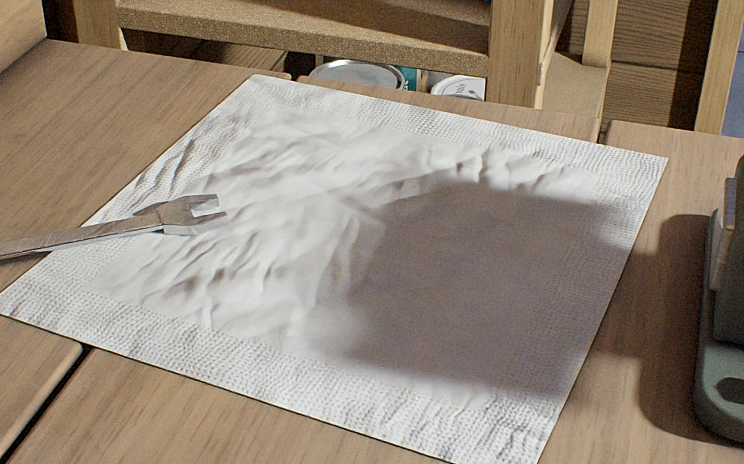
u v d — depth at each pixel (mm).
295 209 608
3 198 613
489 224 600
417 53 782
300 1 836
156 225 584
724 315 493
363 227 595
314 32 795
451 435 471
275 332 524
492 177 638
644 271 569
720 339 500
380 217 603
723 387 479
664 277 565
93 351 512
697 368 493
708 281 540
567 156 659
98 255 570
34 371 500
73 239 572
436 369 505
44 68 740
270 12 819
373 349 515
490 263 571
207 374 499
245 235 587
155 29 827
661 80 1699
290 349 514
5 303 537
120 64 747
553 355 514
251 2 833
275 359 508
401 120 690
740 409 468
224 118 688
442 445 466
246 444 466
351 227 595
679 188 634
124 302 540
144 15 823
